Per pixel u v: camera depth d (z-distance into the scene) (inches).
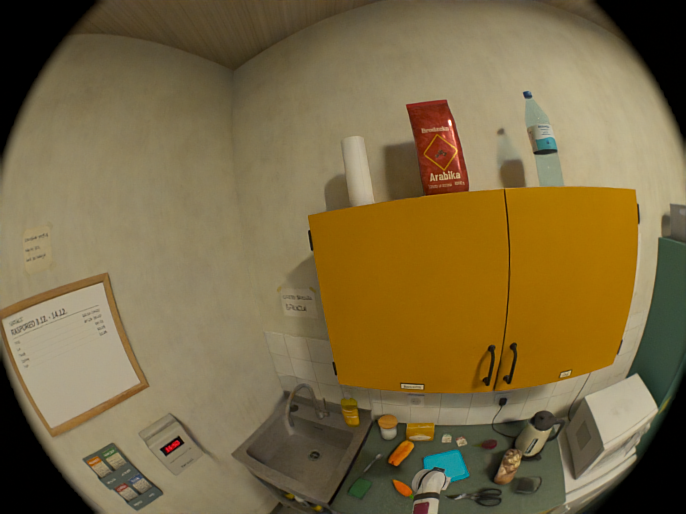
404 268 20.75
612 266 11.10
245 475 31.19
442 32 21.30
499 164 24.29
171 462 16.19
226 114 39.01
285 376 48.13
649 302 11.53
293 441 42.85
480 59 20.63
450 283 19.25
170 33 16.88
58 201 10.22
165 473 15.87
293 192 37.76
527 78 18.24
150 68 18.92
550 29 10.74
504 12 14.14
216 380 33.84
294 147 36.02
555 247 14.38
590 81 11.29
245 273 44.86
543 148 15.99
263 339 47.38
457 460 24.52
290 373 47.09
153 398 21.28
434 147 21.11
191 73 27.97
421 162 22.02
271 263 42.78
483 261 17.66
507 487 14.33
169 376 25.36
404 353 22.37
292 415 44.22
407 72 25.94
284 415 44.81
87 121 11.62
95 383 12.63
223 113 38.19
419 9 20.86
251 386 41.40
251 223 43.08
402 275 20.96
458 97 24.17
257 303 46.85
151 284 25.69
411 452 29.65
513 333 17.28
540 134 15.68
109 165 17.88
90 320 14.83
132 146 21.08
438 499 8.64
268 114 36.85
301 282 40.68
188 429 24.84
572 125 16.97
